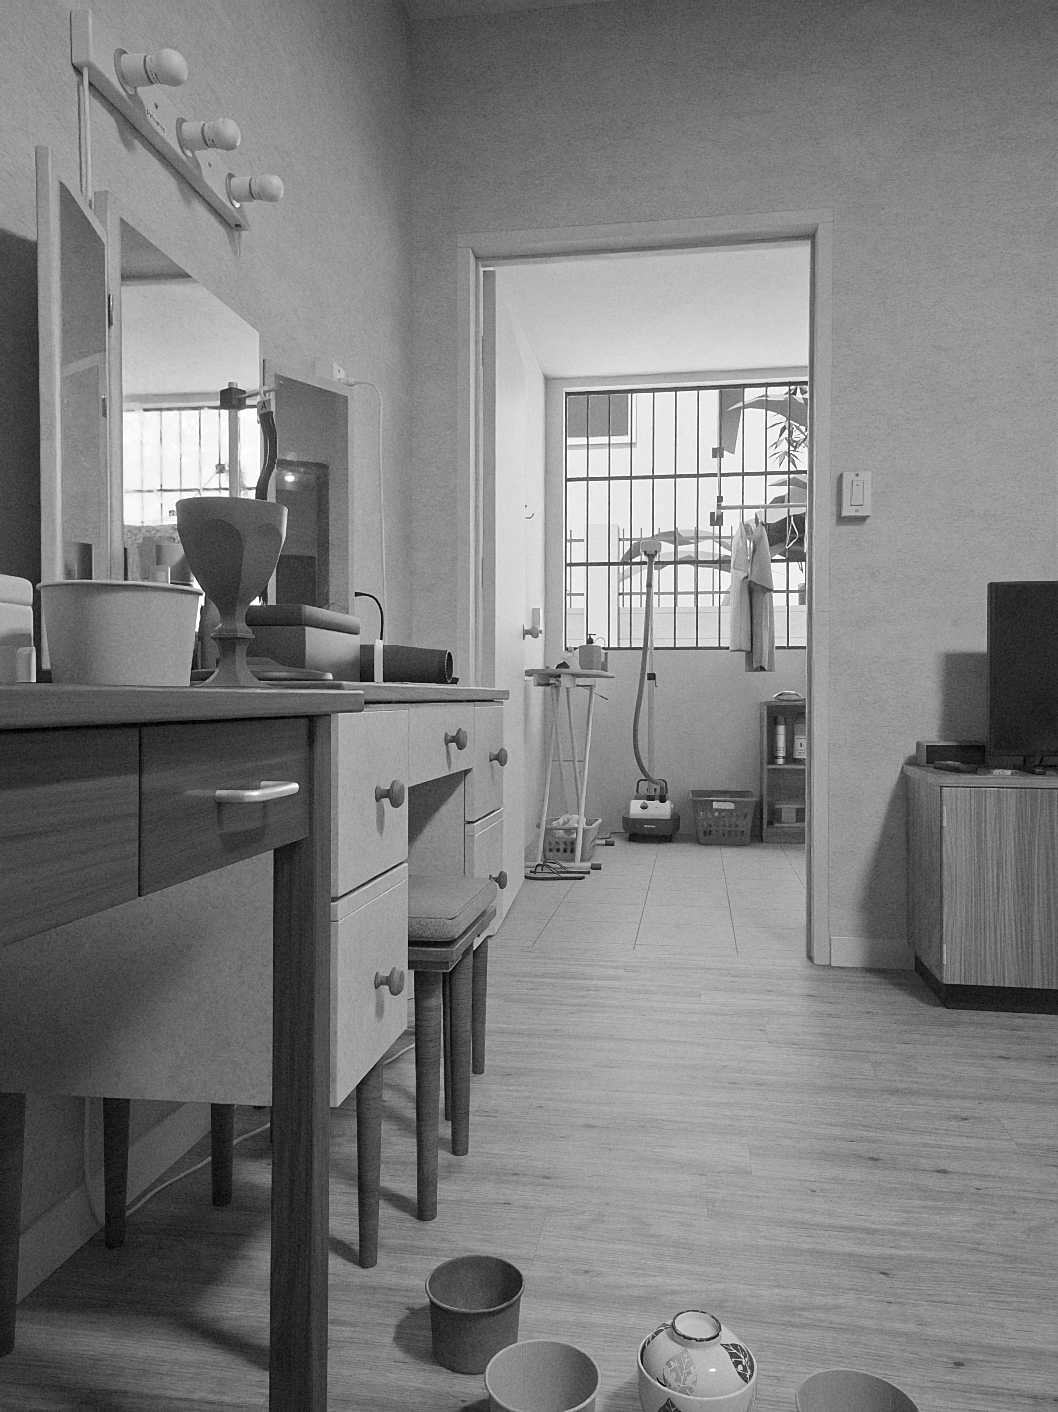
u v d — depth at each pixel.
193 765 0.737
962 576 2.850
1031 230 2.820
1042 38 2.814
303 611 1.489
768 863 4.676
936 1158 1.704
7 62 1.292
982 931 2.450
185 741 0.725
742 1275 1.358
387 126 2.840
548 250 3.072
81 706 0.552
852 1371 1.054
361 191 2.620
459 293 3.055
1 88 1.280
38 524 1.340
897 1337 1.234
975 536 2.845
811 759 2.975
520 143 3.025
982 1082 2.039
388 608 2.846
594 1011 2.472
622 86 2.980
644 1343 1.100
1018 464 2.827
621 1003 2.537
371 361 2.696
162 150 1.633
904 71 2.866
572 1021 2.396
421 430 3.075
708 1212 1.519
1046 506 2.817
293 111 2.185
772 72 2.918
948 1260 1.401
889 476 2.877
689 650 5.682
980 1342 1.228
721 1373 1.030
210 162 1.749
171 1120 1.667
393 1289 1.324
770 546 8.536
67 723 0.542
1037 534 2.821
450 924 1.446
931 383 2.859
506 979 2.748
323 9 2.362
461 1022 1.694
